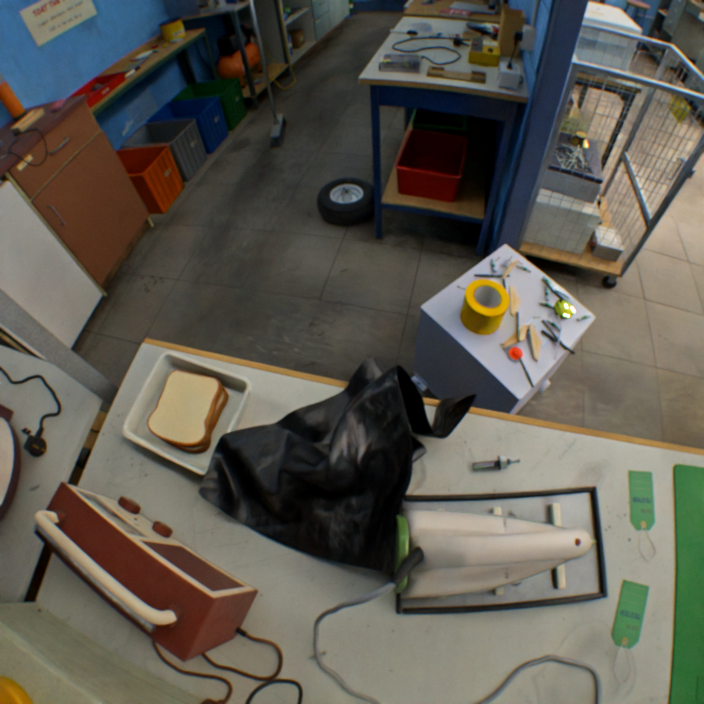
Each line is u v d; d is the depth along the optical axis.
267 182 2.226
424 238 1.899
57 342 0.488
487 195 2.056
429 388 1.500
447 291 1.192
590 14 1.216
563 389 1.466
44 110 1.332
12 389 0.620
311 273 1.826
